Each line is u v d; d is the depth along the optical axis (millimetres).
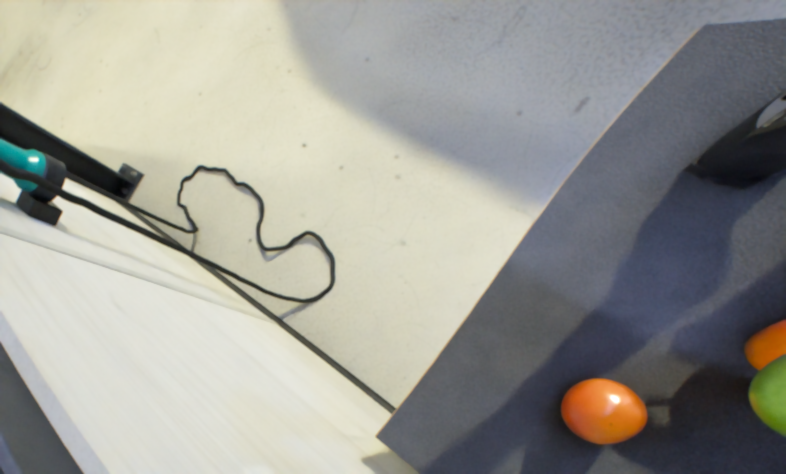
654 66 979
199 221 1692
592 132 1022
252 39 1646
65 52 2417
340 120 1409
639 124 419
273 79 1571
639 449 395
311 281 1420
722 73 397
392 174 1301
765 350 335
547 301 449
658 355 394
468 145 1182
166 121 1859
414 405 521
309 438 539
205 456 339
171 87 1869
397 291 1270
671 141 405
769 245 369
